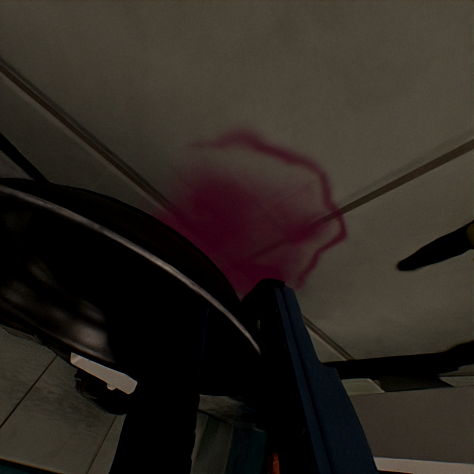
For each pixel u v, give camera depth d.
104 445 0.391
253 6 0.053
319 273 0.109
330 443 0.055
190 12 0.056
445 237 0.080
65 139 0.092
